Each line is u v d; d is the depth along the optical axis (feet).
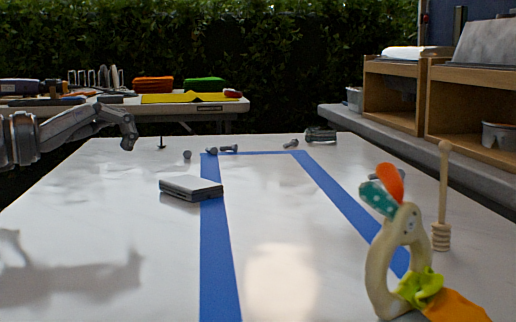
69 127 2.185
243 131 10.675
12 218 2.181
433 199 2.388
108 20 10.413
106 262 1.721
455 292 1.317
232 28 10.692
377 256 1.275
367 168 3.009
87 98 7.708
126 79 10.632
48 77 10.450
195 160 3.272
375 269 1.273
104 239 1.929
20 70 10.365
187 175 2.629
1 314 1.389
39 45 10.083
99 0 10.025
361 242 1.873
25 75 10.392
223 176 2.857
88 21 10.368
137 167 3.096
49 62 10.400
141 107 6.808
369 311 1.384
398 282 1.408
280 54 10.762
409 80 4.462
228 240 1.904
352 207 2.279
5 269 1.674
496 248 1.804
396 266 1.664
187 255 1.772
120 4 10.030
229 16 10.699
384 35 10.988
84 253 1.798
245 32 10.736
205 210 2.259
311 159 3.263
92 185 2.697
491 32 3.277
